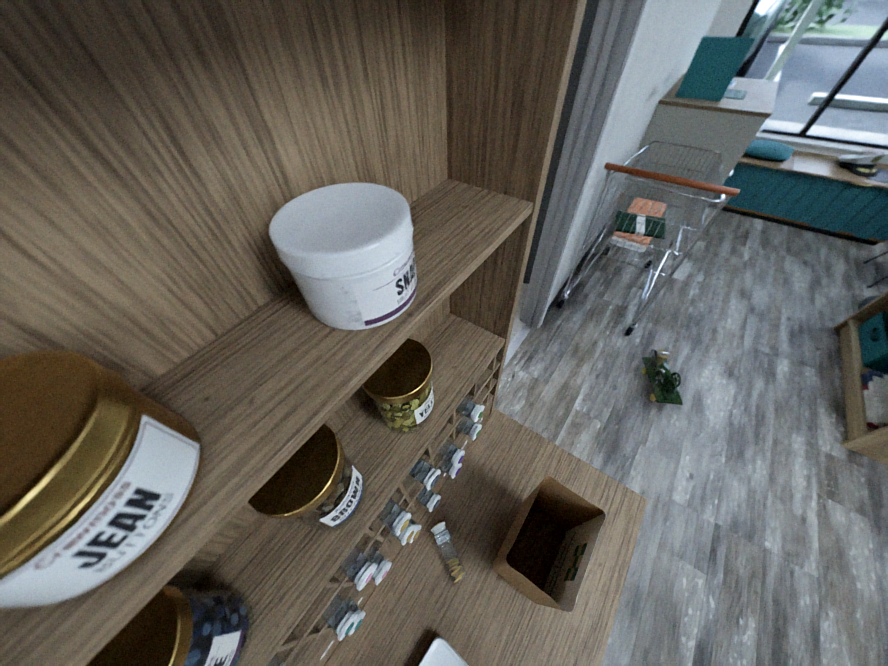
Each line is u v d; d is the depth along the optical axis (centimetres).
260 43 17.9
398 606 54.5
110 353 18.6
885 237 246.9
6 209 13.4
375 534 41.5
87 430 11.6
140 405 14.7
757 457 156.0
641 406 175.6
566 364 195.4
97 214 15.7
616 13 97.7
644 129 213.3
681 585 126.3
